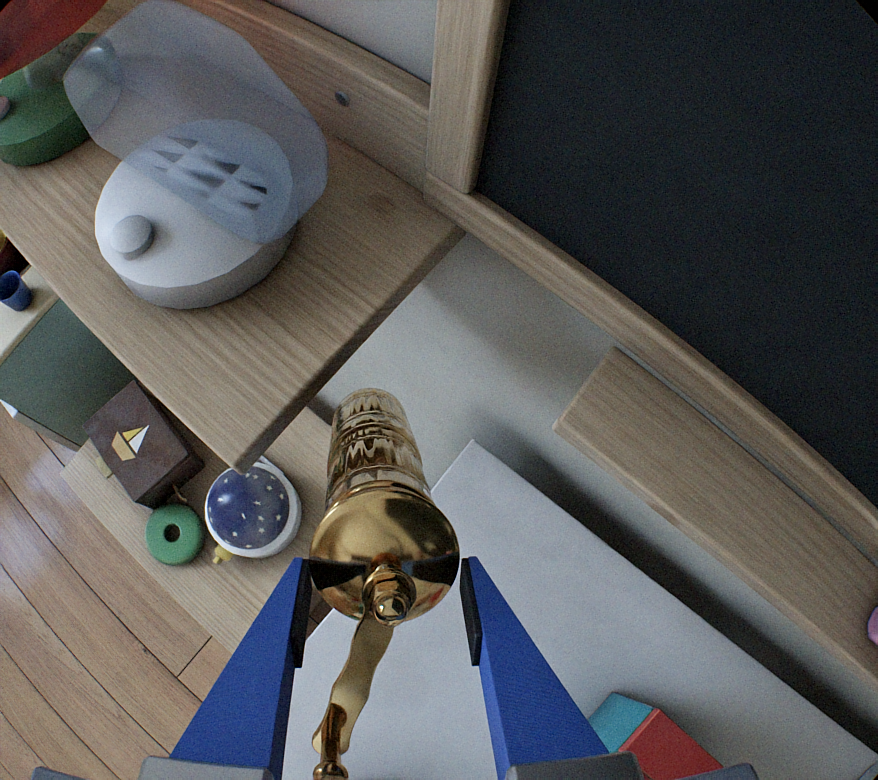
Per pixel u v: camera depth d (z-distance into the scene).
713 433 0.228
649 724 0.306
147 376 0.223
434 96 0.191
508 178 0.211
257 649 0.137
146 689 1.041
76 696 1.020
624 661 0.395
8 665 1.020
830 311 0.154
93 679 1.036
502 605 0.157
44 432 0.856
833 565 0.213
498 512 0.424
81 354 0.830
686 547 0.398
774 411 0.207
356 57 0.215
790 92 0.113
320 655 0.387
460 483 0.429
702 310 0.195
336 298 0.237
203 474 0.827
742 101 0.125
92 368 0.874
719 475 0.222
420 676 0.386
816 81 0.105
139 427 0.763
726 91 0.126
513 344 0.342
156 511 0.785
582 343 0.291
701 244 0.173
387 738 0.372
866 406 0.168
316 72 0.229
